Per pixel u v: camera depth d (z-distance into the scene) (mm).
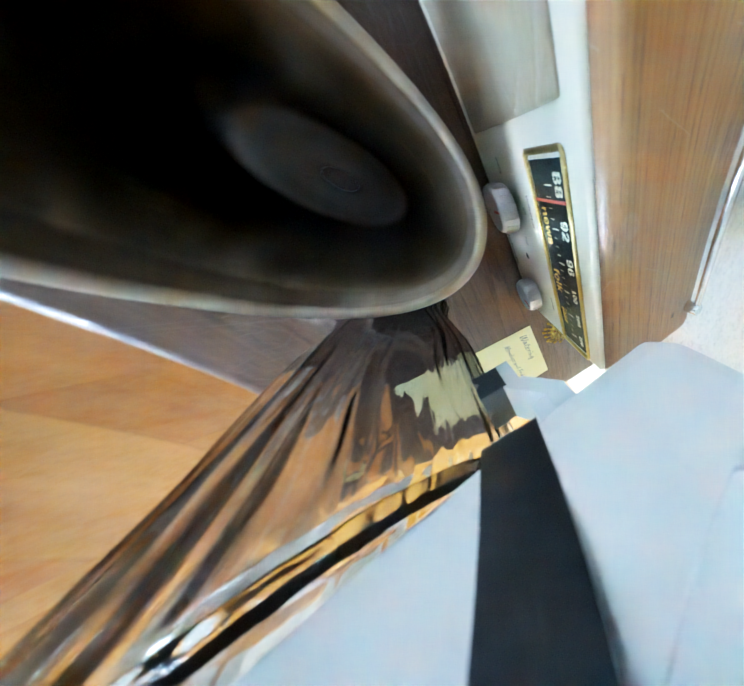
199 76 119
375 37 145
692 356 68
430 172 129
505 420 84
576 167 87
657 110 82
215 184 122
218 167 127
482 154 165
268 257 112
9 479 684
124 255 90
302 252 123
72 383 649
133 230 95
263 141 135
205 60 115
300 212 143
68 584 811
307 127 139
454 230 138
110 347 643
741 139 254
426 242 153
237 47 108
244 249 109
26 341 609
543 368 351
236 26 99
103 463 724
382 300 118
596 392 59
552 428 51
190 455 781
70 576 804
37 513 724
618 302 122
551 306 192
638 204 96
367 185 155
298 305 101
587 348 159
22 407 644
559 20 69
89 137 102
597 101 74
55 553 771
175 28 105
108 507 767
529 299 188
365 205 158
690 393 56
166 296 87
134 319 146
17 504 706
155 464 761
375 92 103
